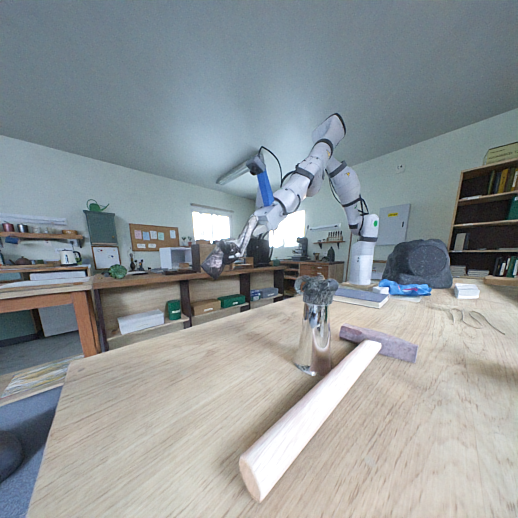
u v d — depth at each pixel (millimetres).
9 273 1938
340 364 227
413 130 2154
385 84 1558
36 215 2420
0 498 755
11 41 1217
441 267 788
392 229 2643
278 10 1076
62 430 171
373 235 797
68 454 151
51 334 2193
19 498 755
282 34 1194
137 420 181
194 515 115
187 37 1205
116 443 159
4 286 1063
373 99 1710
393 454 148
